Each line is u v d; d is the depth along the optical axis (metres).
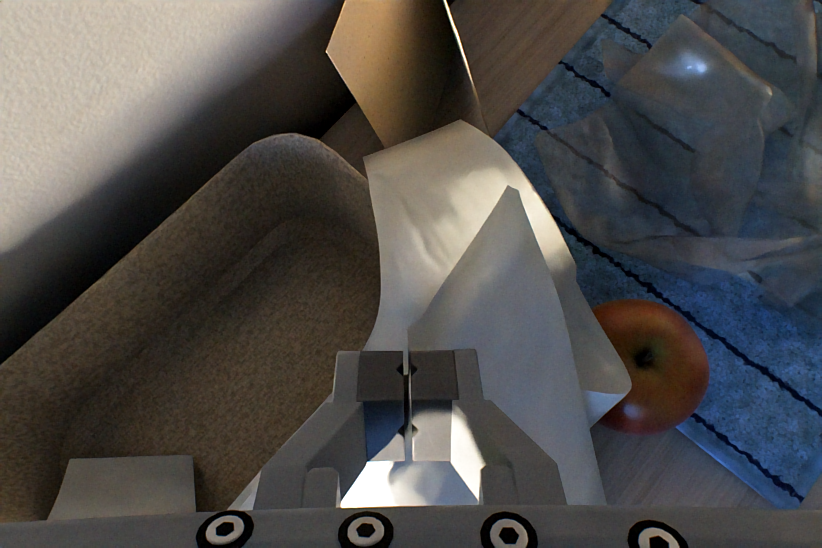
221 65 0.342
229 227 0.383
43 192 0.304
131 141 0.326
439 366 0.150
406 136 0.422
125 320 0.366
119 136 0.318
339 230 0.426
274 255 0.426
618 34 0.470
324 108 0.461
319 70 0.422
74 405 0.386
